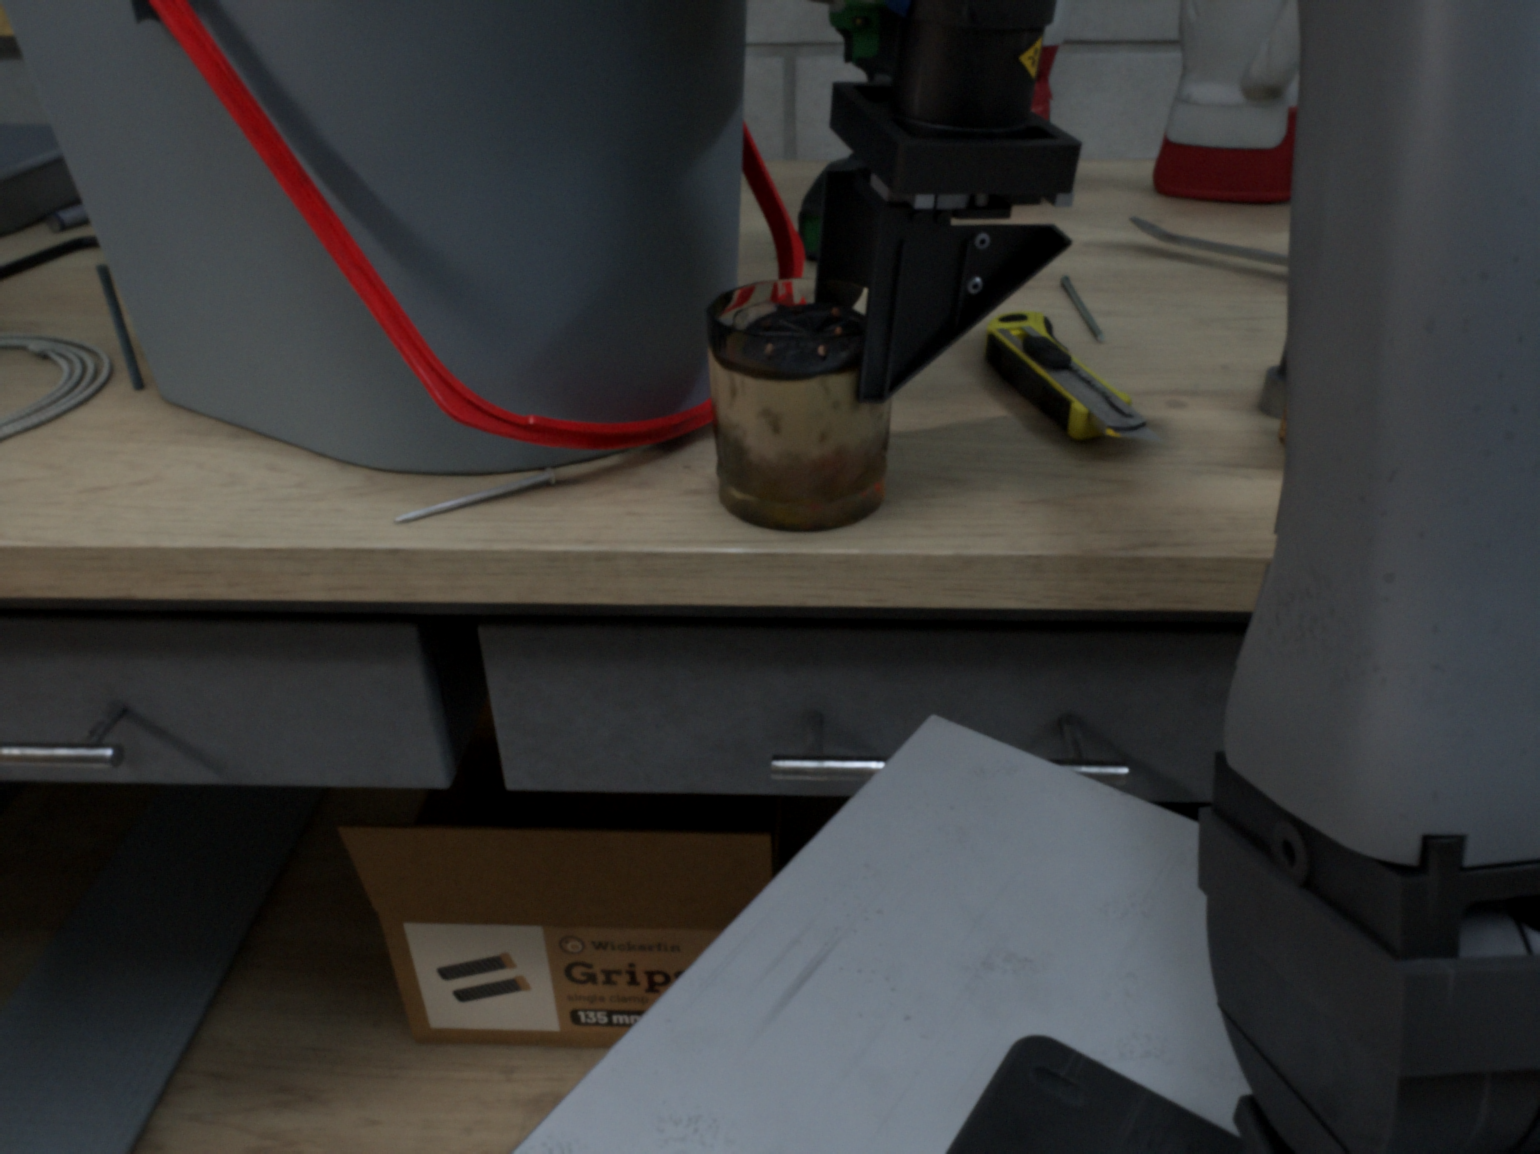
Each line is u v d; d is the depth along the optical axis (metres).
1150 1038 0.335
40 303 0.795
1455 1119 0.186
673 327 0.568
